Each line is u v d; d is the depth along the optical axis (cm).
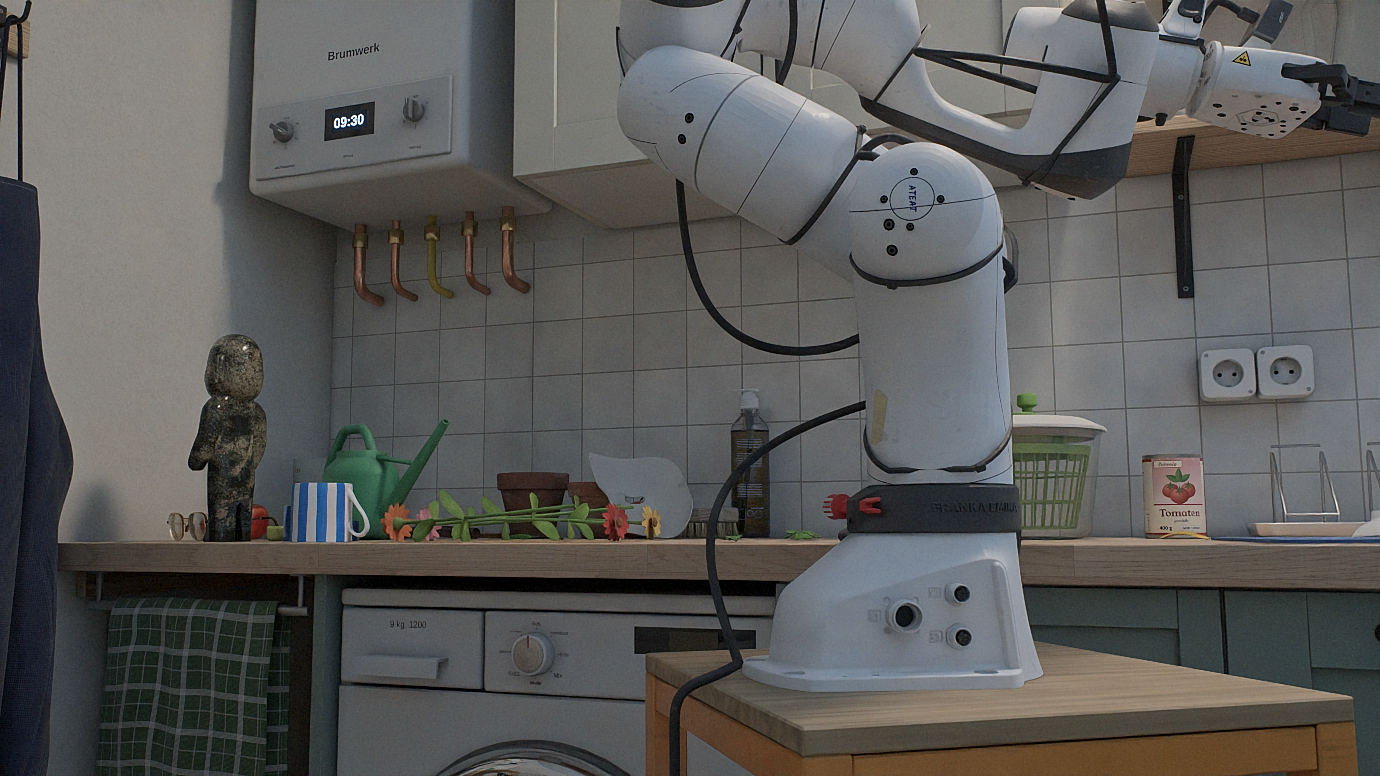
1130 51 99.1
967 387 81.1
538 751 131.3
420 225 211.3
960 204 75.7
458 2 179.0
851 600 77.5
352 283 218.3
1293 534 140.4
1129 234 167.5
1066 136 101.6
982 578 78.7
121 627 155.8
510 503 180.7
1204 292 162.9
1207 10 111.9
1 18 153.3
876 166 78.4
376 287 216.2
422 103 178.8
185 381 183.8
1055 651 97.2
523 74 170.6
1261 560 104.3
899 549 79.5
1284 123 109.7
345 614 145.5
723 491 93.1
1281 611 105.1
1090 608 111.1
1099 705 68.3
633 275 196.5
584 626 133.1
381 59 183.4
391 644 142.5
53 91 162.9
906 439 81.9
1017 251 88.8
